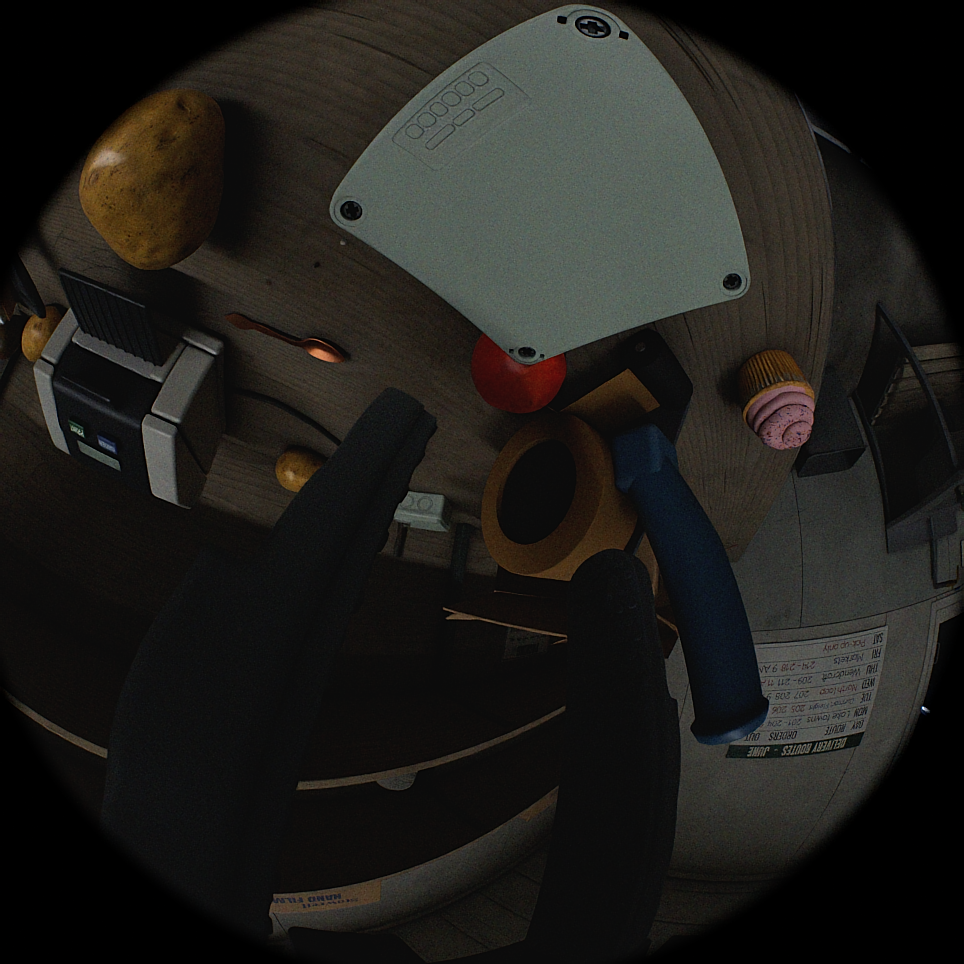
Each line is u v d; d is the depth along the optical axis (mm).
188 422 168
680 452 266
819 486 787
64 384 61
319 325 177
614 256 65
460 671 752
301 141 51
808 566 753
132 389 117
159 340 130
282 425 353
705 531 105
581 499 158
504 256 75
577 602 77
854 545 543
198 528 385
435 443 350
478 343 150
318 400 282
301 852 180
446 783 581
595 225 57
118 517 263
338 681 518
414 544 718
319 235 107
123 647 214
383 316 169
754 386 123
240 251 106
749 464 247
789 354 105
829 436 610
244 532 450
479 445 338
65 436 85
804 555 788
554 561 161
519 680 825
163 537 331
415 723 461
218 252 101
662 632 594
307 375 239
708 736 61
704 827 425
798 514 871
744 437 206
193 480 245
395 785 368
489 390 153
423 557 731
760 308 91
